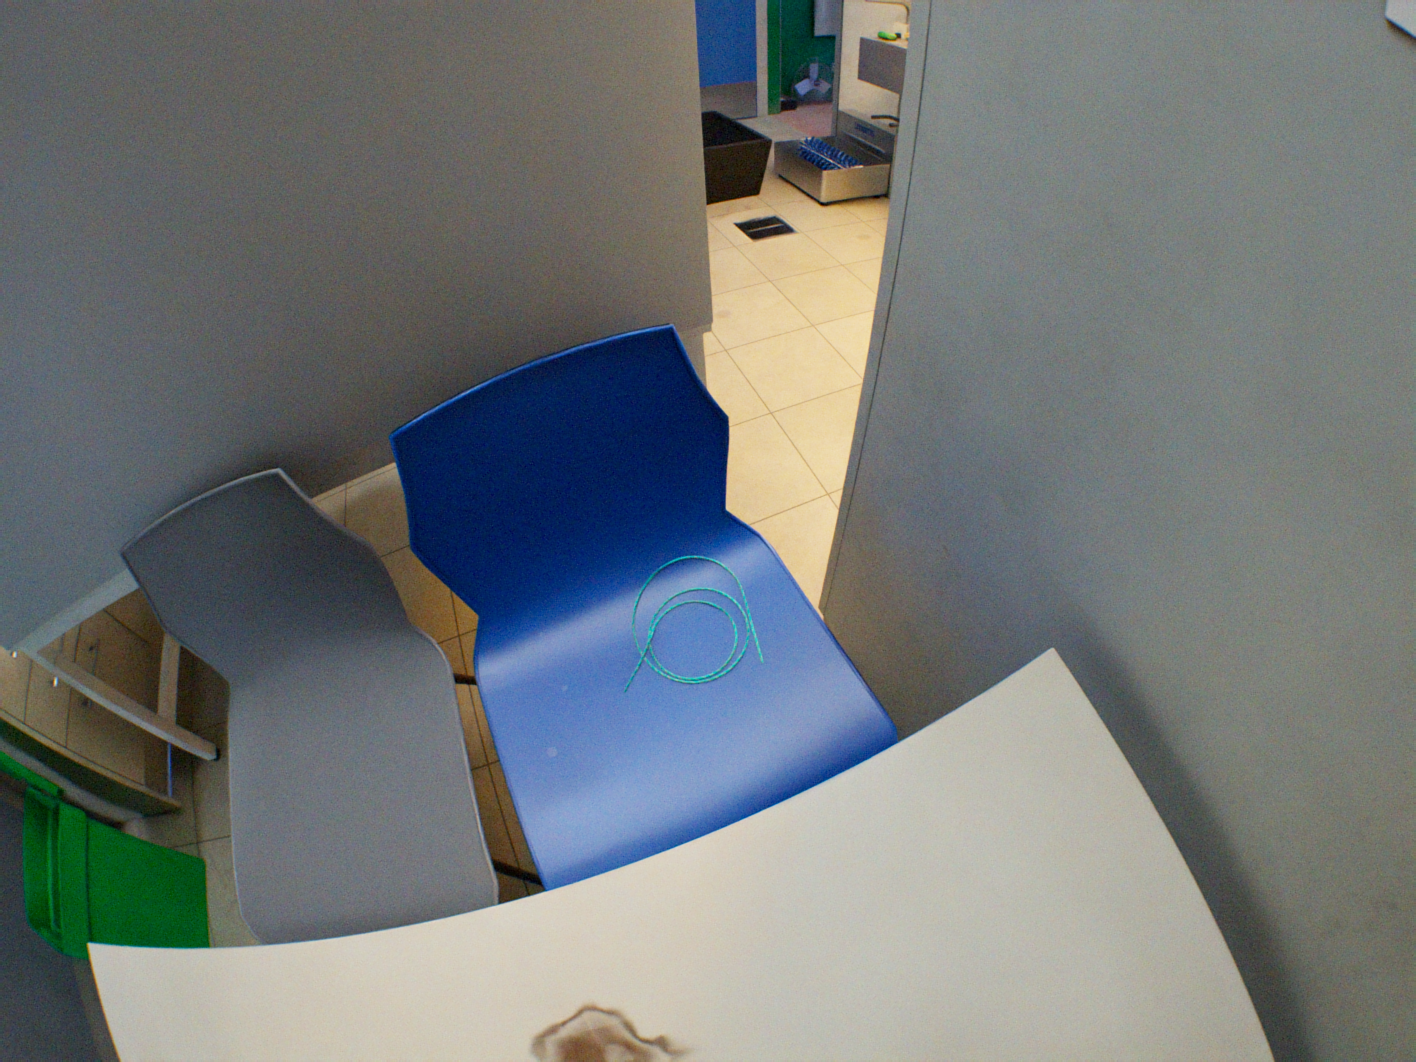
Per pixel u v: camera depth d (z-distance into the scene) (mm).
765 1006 277
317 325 489
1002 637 560
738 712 696
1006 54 276
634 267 629
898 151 430
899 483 668
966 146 358
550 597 768
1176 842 349
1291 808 227
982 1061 234
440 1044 241
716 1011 275
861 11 2113
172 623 539
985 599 571
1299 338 185
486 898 530
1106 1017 234
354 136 371
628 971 292
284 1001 232
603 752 664
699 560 817
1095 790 347
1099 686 428
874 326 591
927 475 603
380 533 1427
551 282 597
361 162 394
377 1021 243
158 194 282
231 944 701
